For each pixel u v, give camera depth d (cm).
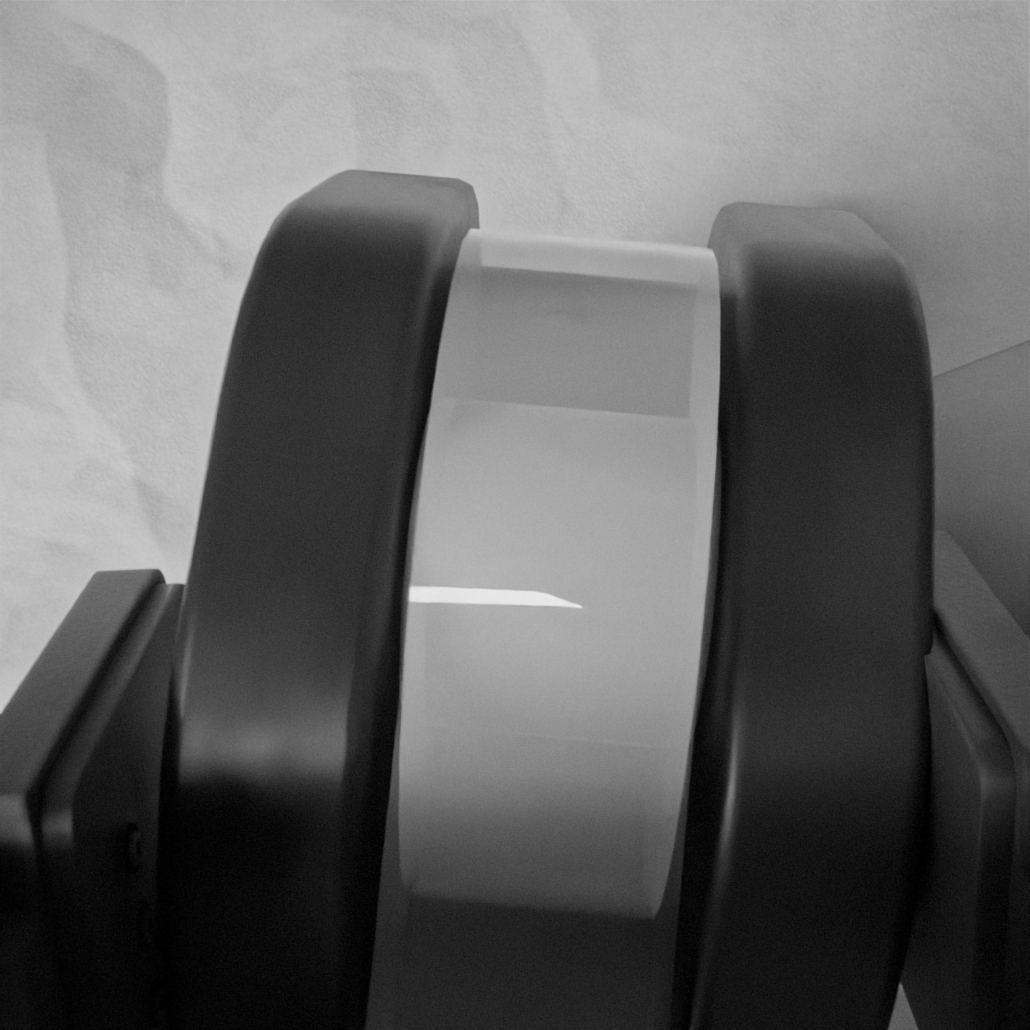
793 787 10.7
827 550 11.1
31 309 22.1
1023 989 9.6
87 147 22.3
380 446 11.4
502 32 22.3
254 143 22.2
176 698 10.9
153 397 22.0
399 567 11.6
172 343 22.0
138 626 12.1
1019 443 21.8
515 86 22.2
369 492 11.2
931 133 22.1
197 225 22.2
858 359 11.7
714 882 10.8
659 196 22.1
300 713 10.8
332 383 11.5
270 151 22.2
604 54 22.3
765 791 10.7
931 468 11.3
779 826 10.7
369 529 11.2
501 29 22.3
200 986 11.4
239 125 22.3
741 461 11.4
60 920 9.9
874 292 12.2
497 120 22.2
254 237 22.1
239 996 11.4
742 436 11.5
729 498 11.5
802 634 10.9
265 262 12.2
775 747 10.7
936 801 10.7
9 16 22.4
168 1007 11.6
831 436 11.4
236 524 11.2
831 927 10.8
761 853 10.7
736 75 22.2
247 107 22.3
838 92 22.2
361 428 11.4
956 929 10.3
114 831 10.6
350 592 11.0
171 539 21.8
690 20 22.3
